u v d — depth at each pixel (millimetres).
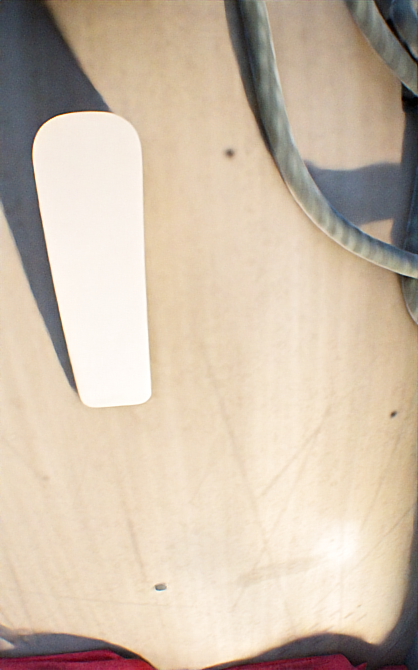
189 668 256
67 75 126
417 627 311
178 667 253
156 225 151
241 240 160
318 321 179
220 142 145
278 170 153
